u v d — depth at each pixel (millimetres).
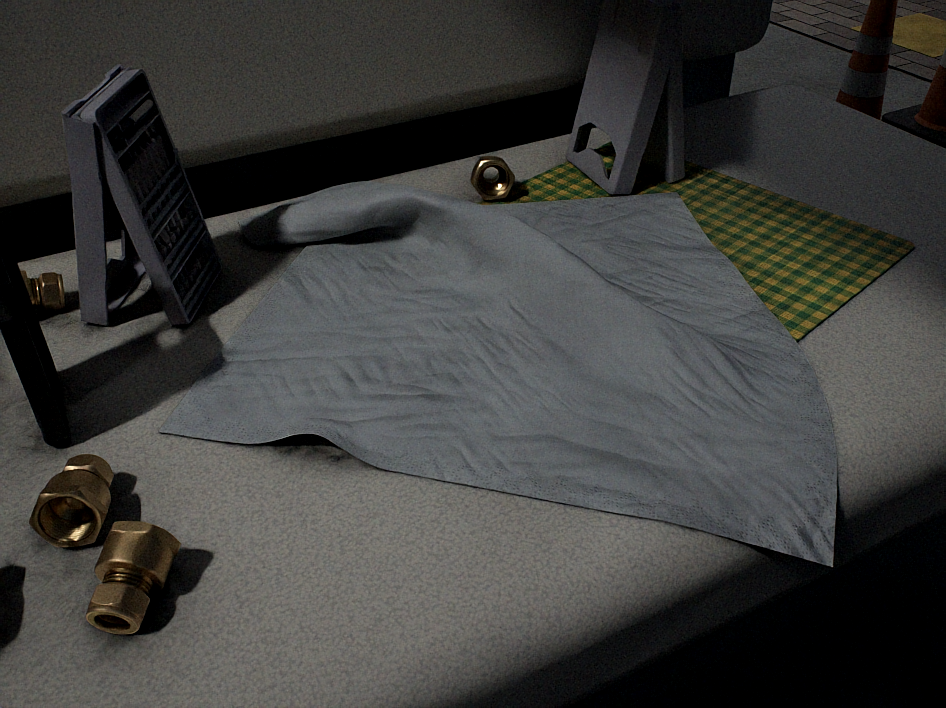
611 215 715
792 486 480
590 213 719
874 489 499
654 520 458
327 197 672
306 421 512
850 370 556
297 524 459
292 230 676
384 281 639
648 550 447
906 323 596
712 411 523
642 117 705
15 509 469
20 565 439
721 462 489
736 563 464
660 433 507
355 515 463
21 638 405
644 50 685
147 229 558
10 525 460
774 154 811
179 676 389
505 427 515
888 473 502
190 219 624
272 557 442
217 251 682
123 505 471
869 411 525
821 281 636
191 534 454
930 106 2684
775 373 551
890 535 535
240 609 417
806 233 691
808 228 697
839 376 552
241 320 607
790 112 890
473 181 726
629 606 437
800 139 837
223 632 407
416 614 414
